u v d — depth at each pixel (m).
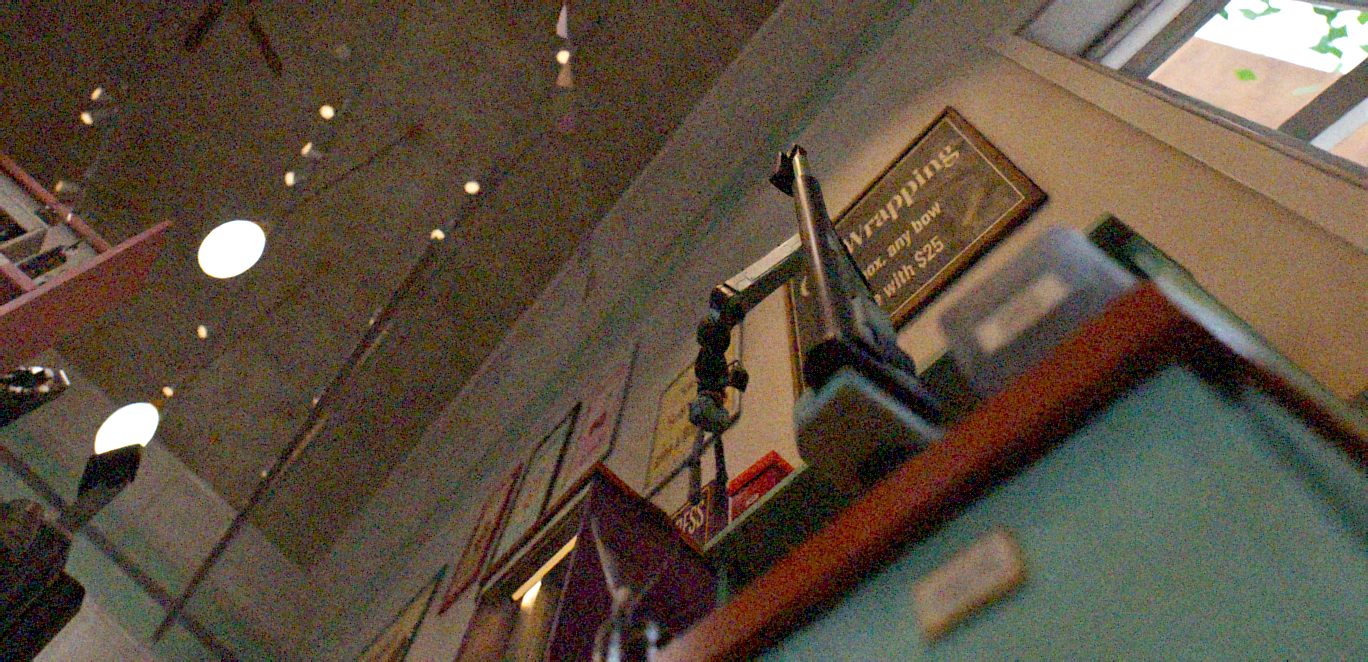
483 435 4.107
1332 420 0.250
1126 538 0.229
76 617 4.467
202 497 5.265
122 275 1.327
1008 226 1.137
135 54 4.440
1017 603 0.246
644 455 1.862
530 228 3.921
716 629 0.371
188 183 4.578
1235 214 0.800
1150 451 0.241
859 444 0.522
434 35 3.800
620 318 3.186
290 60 4.111
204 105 4.380
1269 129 0.953
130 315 5.051
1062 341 0.317
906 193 1.532
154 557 4.954
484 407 4.229
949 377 0.819
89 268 1.198
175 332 4.958
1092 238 0.739
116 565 4.794
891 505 0.320
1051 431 0.277
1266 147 0.807
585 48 3.571
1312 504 0.195
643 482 1.721
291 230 4.424
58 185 4.936
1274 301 0.698
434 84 3.874
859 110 2.195
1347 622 0.173
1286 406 0.250
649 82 3.518
